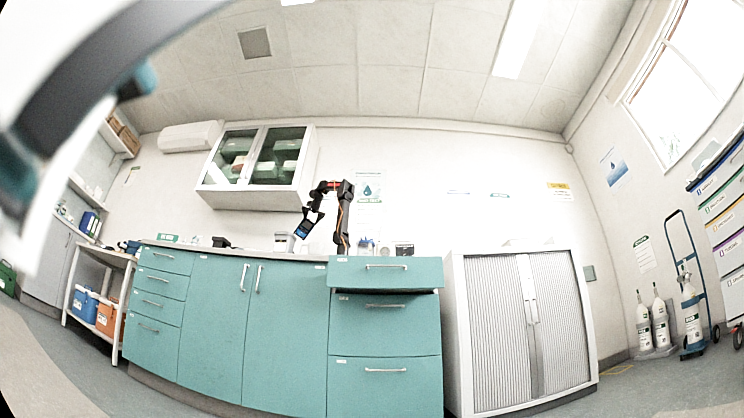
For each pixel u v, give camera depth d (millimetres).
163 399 717
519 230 1997
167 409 630
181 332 945
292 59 1987
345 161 2279
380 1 1579
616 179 1847
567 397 961
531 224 2031
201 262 1153
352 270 1075
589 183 2244
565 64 1913
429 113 2580
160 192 2017
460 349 1134
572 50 1768
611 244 1890
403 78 2217
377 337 1044
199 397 832
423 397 908
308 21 1692
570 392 966
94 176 1716
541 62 1945
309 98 2381
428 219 2016
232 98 2276
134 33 106
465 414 955
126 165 2188
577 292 1306
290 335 1020
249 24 1630
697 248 925
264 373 913
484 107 2479
